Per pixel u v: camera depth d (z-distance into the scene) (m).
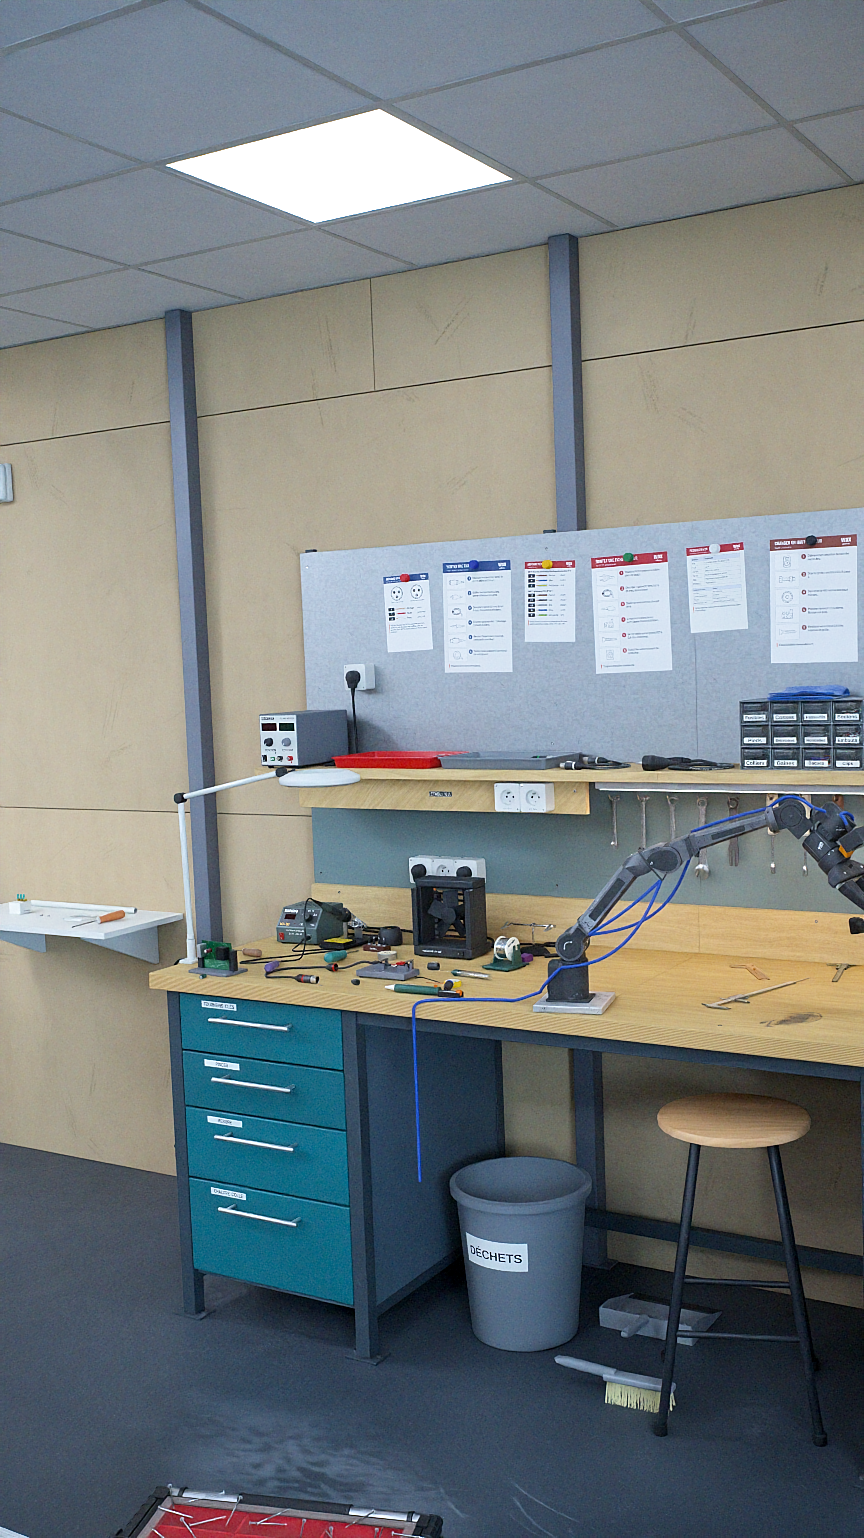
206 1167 3.798
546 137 3.133
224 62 2.677
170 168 3.236
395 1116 3.677
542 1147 4.200
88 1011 5.062
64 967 5.101
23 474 4.993
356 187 3.419
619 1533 2.854
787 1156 3.831
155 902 4.862
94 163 3.190
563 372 3.890
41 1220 4.580
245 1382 3.506
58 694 5.001
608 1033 3.146
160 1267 4.191
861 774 3.295
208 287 4.288
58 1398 3.463
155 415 4.679
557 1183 3.820
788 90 2.916
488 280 4.044
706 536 3.697
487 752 4.040
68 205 3.474
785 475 3.676
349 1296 3.600
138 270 4.062
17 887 5.184
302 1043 3.604
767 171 3.416
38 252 3.856
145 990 4.919
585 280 3.899
